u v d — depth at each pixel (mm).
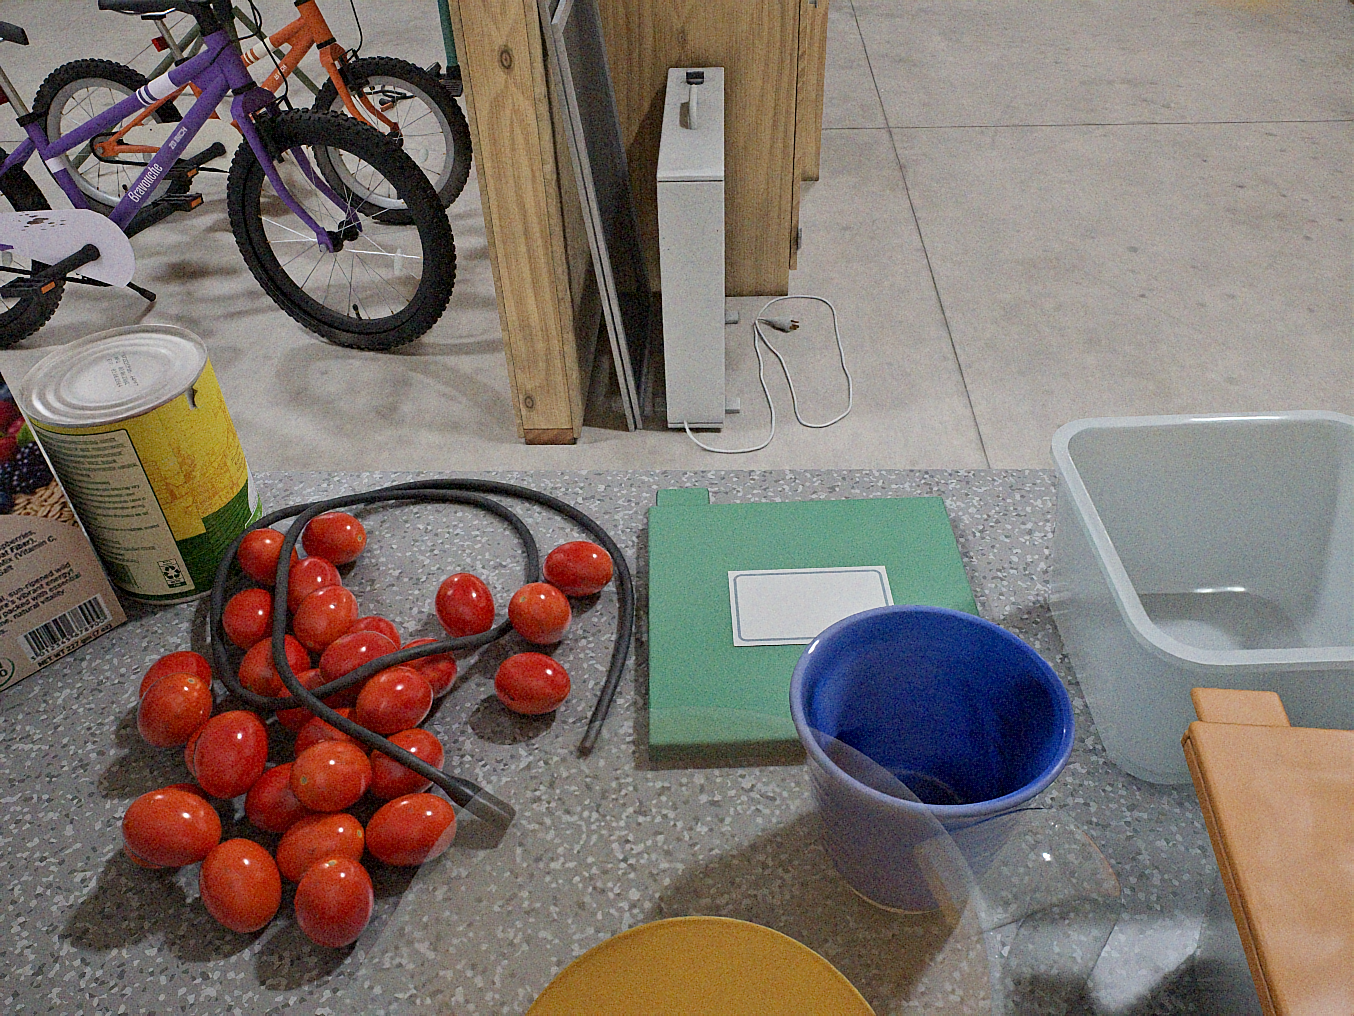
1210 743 314
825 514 517
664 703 433
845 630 363
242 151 2161
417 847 378
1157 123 3213
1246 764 309
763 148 2279
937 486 547
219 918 364
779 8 2099
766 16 2110
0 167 2174
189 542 482
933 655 373
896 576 484
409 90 2660
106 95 3634
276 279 2332
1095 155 3051
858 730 389
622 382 2046
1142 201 2824
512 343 1950
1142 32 3834
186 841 363
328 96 2664
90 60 2676
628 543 521
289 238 2795
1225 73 3508
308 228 2836
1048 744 333
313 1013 353
